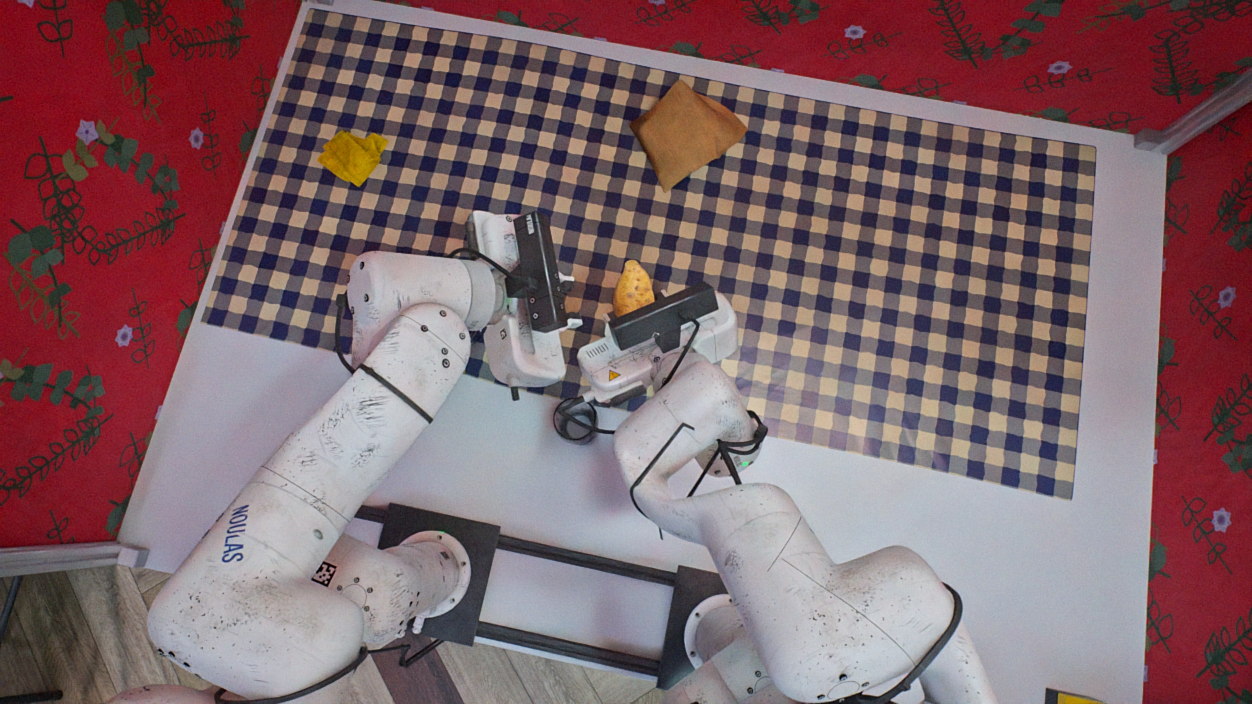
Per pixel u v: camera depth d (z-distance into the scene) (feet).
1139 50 3.514
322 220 4.065
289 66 4.282
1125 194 4.056
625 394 2.725
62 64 2.851
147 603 6.226
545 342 2.605
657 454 2.209
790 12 3.752
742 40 4.042
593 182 4.100
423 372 1.975
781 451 3.761
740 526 1.850
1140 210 4.034
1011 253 3.983
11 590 5.540
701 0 3.801
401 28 4.331
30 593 6.253
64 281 3.065
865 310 3.920
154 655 6.133
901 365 3.852
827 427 3.783
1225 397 3.350
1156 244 3.989
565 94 4.224
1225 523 3.210
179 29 3.431
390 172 4.126
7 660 6.135
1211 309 3.543
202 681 6.084
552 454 3.769
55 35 2.796
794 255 3.993
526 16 4.228
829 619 1.609
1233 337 3.373
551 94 4.225
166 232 3.616
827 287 3.951
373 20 4.345
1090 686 3.499
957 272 3.962
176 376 3.879
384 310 2.202
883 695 1.642
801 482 3.725
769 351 3.875
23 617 6.210
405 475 3.752
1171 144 4.033
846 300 3.933
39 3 2.705
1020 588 3.601
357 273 2.238
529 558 3.655
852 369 3.849
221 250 4.035
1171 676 3.339
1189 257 3.766
